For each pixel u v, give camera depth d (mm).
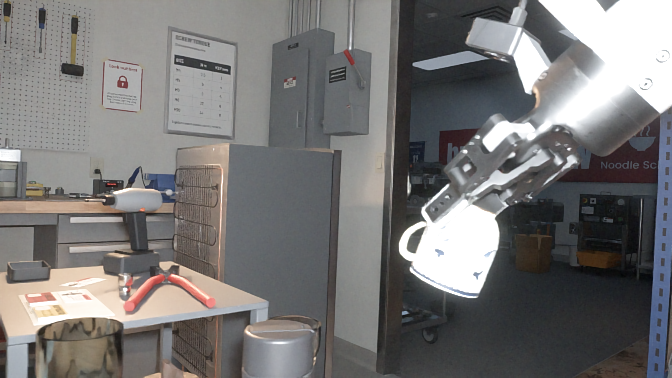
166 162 2843
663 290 1154
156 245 2076
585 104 302
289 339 498
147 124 2762
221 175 1623
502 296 4528
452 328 3421
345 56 2620
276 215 1756
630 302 4440
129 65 2684
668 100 293
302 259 1835
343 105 2623
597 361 2824
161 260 2126
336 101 2671
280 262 1773
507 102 7804
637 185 6279
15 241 2357
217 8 3017
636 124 303
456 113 8585
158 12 2778
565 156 371
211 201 1730
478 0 4902
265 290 1737
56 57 2425
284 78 3064
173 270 994
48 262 2004
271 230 1744
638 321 3764
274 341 494
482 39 370
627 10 288
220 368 1640
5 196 1796
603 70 293
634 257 6284
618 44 288
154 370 2119
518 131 312
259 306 845
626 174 6377
